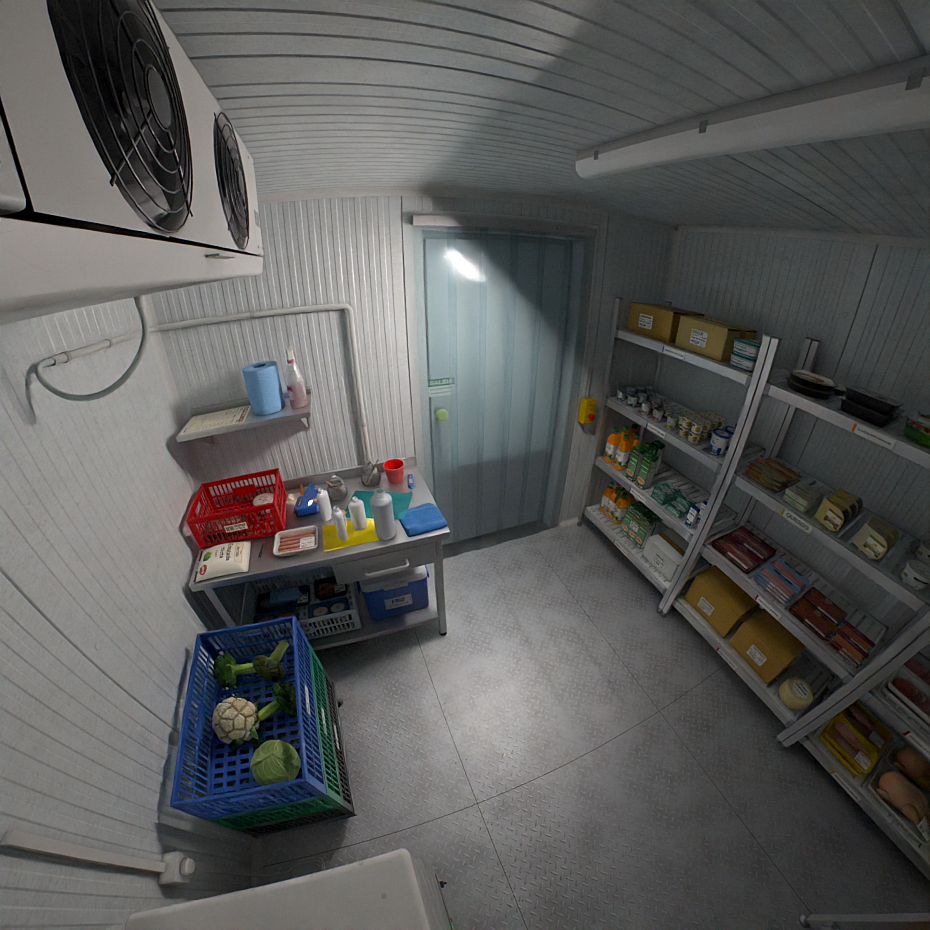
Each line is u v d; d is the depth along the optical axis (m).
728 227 1.542
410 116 0.615
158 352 1.271
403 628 1.794
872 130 0.286
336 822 1.100
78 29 0.185
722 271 1.676
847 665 0.984
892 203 0.620
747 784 1.119
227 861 0.798
